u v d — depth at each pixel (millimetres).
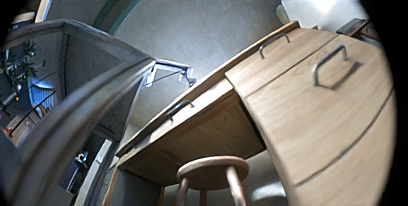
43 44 833
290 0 548
